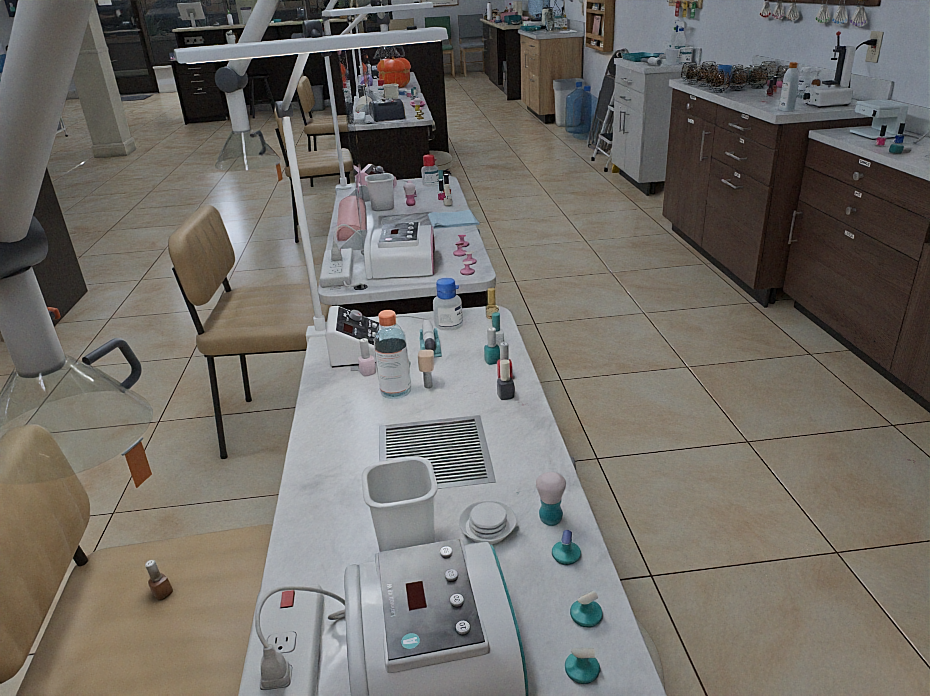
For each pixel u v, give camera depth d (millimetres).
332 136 7686
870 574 1879
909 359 2495
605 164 5968
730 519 2091
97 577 1338
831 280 2908
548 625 865
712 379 2799
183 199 5656
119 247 4655
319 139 7573
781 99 2988
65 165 7051
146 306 3749
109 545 2128
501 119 8075
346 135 6369
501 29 9550
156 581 1256
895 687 1586
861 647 1682
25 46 506
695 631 1747
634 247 4164
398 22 11576
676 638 1731
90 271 4274
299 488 1126
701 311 3352
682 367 2897
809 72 3204
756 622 1761
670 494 2204
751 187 3221
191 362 3154
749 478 2252
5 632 1015
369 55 6082
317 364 1491
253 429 2649
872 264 2643
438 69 6199
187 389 2941
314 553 995
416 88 5205
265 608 874
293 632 838
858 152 2649
